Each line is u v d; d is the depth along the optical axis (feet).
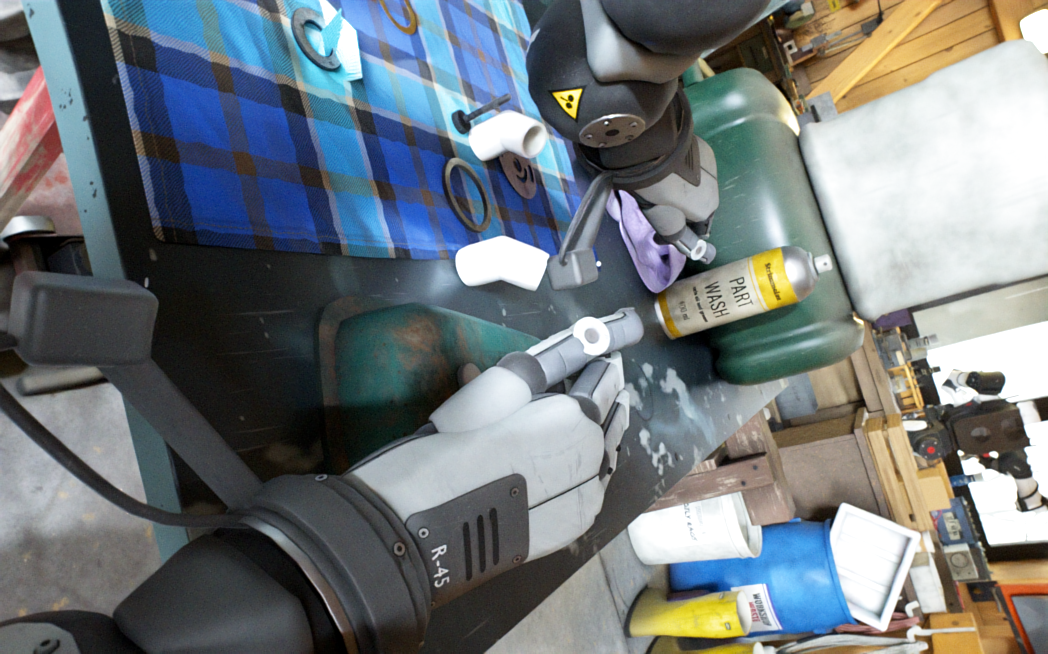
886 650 8.463
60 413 3.348
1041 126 2.581
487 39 2.034
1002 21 13.901
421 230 1.451
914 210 2.801
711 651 7.336
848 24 15.486
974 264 2.738
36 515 3.141
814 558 8.189
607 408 0.800
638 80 0.969
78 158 0.899
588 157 1.265
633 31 0.848
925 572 9.451
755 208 2.845
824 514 9.983
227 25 1.141
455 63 1.807
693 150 1.395
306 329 1.102
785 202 2.823
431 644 1.139
